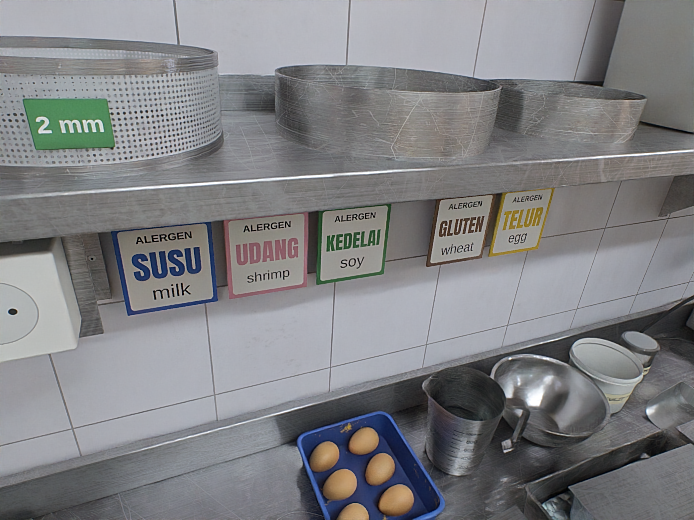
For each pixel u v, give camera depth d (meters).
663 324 1.169
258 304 0.689
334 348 0.792
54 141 0.278
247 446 0.773
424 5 0.584
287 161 0.360
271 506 0.704
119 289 0.593
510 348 0.963
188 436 0.714
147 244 0.538
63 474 0.652
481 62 0.653
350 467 0.772
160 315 0.633
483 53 0.648
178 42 0.495
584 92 0.619
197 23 0.495
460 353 0.938
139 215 0.298
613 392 0.885
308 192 0.339
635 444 0.777
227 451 0.760
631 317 1.100
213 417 0.754
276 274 0.627
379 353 0.843
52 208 0.276
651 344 0.974
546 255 0.906
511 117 0.519
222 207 0.318
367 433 0.786
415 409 0.901
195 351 0.682
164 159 0.321
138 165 0.309
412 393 0.887
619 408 0.918
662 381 1.021
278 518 0.688
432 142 0.380
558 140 0.497
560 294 0.984
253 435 0.767
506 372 0.922
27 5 0.433
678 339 1.139
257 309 0.692
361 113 0.367
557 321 1.026
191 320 0.656
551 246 0.899
